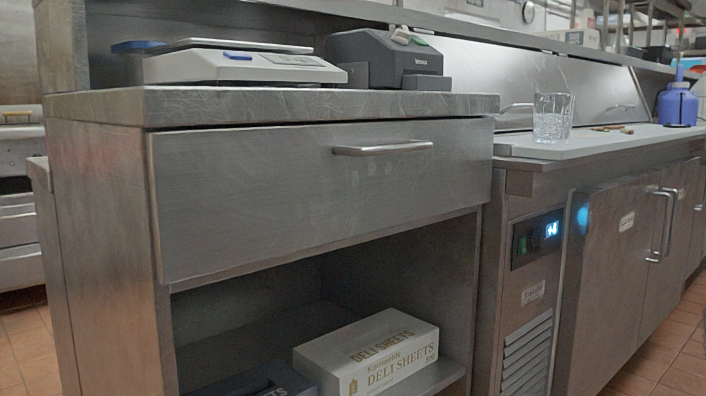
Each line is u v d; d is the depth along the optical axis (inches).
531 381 44.21
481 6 230.46
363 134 25.99
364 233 27.18
